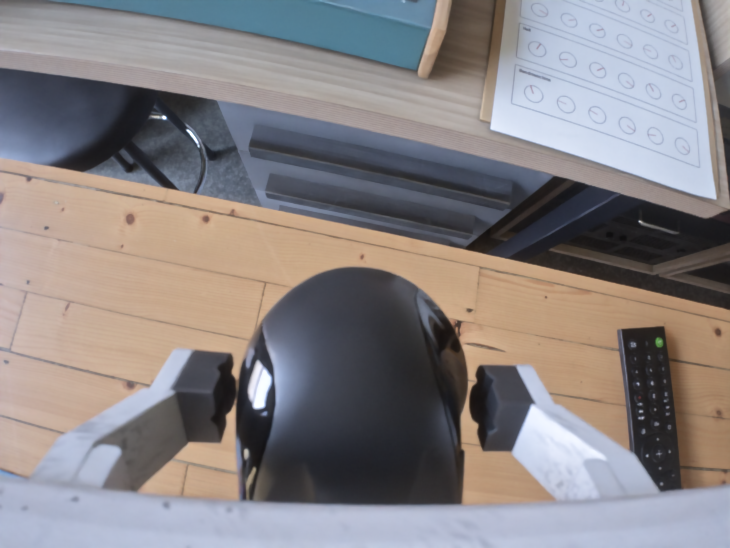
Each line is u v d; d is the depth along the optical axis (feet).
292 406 0.270
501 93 0.963
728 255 2.787
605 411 0.991
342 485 0.268
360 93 0.928
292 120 1.472
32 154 1.587
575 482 0.248
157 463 0.275
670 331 1.063
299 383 0.274
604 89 1.011
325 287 0.317
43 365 0.856
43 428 0.827
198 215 0.976
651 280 3.719
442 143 0.999
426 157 1.569
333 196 1.984
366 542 0.166
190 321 0.920
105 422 0.237
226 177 3.431
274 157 1.559
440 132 0.953
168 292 0.928
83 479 0.199
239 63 0.909
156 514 0.167
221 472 0.858
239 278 0.955
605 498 0.200
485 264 1.037
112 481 0.208
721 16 1.223
